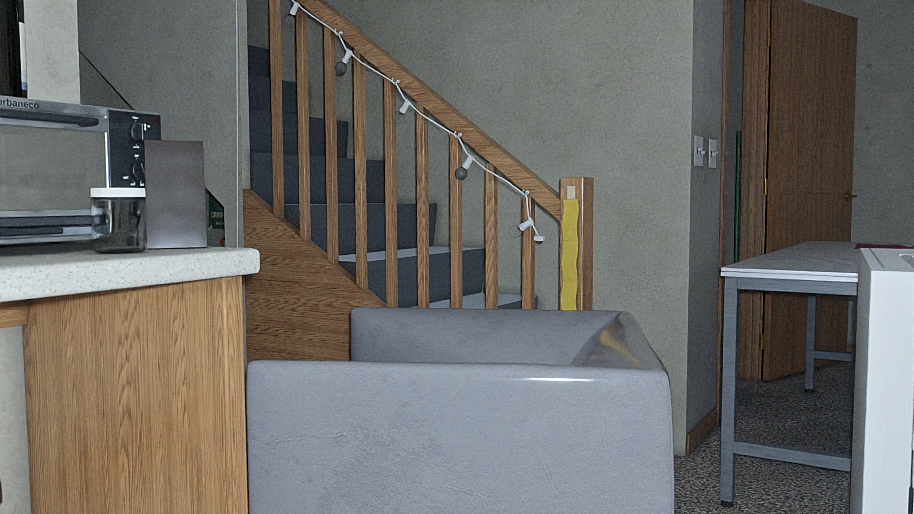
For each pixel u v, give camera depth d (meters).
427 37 3.507
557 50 3.191
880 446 1.311
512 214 3.345
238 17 2.861
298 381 1.286
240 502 1.254
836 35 4.481
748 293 4.250
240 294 1.239
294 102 3.815
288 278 2.818
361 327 1.925
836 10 4.796
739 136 4.366
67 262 0.964
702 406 3.231
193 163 1.249
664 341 3.041
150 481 1.334
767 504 2.550
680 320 3.004
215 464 1.246
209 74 2.958
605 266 3.146
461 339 1.835
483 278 3.439
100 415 1.394
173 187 1.230
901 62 4.637
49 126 1.112
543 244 3.280
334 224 2.709
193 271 1.109
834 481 2.753
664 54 2.969
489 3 3.336
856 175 4.800
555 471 1.235
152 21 3.104
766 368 4.231
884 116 4.701
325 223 2.906
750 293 4.244
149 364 1.314
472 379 1.247
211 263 1.136
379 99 3.664
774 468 2.889
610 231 3.125
